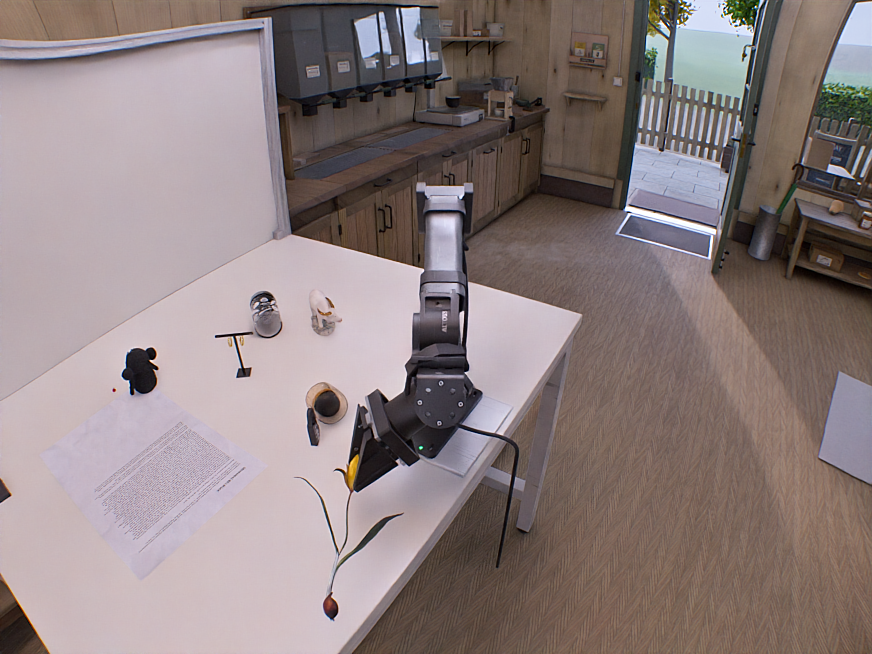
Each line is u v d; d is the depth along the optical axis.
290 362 1.039
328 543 0.682
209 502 0.729
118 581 0.584
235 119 1.288
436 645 1.322
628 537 1.628
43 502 0.681
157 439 0.836
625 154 4.083
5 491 0.677
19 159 0.800
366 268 1.397
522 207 4.333
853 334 2.701
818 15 2.736
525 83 4.220
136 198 1.099
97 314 1.091
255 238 1.515
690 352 2.550
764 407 2.160
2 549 0.600
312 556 0.662
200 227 1.314
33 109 0.793
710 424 2.086
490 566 1.559
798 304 3.018
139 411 0.895
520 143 3.924
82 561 0.601
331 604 0.487
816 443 1.928
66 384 0.951
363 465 0.665
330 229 2.248
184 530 0.678
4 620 1.057
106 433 0.837
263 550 0.664
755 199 3.653
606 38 3.627
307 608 0.592
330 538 0.690
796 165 3.234
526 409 1.014
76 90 0.854
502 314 1.198
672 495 1.771
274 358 1.050
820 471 1.786
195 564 0.631
